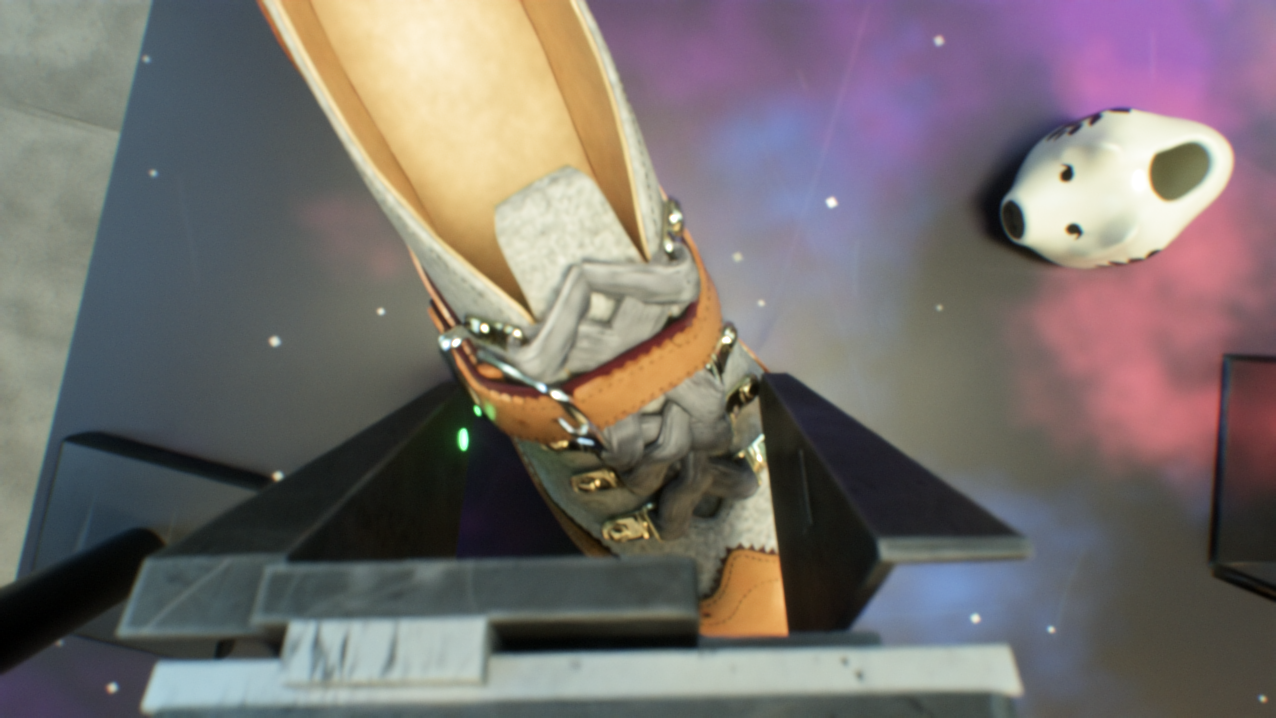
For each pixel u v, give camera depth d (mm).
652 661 84
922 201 240
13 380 918
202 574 92
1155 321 250
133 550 207
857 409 245
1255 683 266
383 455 130
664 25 229
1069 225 213
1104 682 261
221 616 89
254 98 222
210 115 221
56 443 227
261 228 226
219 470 226
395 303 231
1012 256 244
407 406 163
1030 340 247
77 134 897
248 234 225
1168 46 241
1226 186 247
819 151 236
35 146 894
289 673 80
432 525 153
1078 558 256
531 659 85
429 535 151
